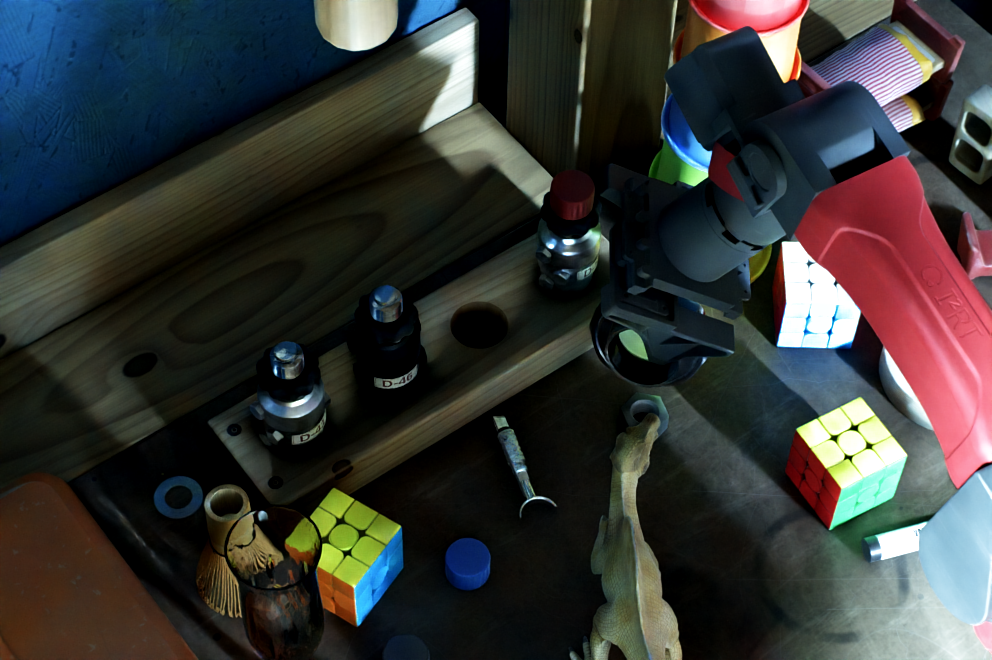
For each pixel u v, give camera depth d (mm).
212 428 1395
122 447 1428
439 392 1415
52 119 1364
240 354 1477
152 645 1185
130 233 1466
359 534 1329
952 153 1586
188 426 1439
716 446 1440
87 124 1390
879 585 1377
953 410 1101
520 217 1556
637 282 1269
